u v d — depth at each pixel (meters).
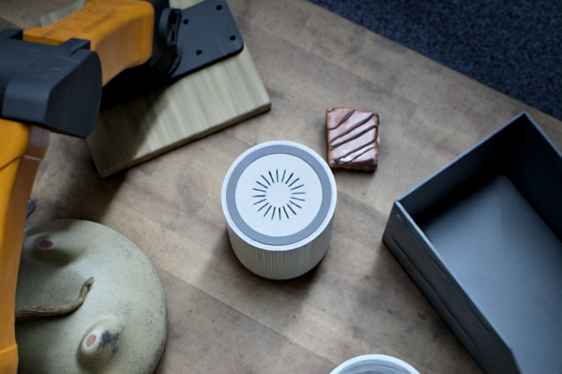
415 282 0.956
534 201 0.946
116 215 1.008
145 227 1.002
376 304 0.962
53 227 0.918
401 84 0.999
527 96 1.805
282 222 0.868
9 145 0.597
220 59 1.002
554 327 0.934
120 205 1.009
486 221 0.960
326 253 0.976
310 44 1.017
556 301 0.939
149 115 1.005
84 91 0.657
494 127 0.980
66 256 0.871
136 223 1.004
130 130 1.004
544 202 0.927
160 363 0.975
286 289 0.974
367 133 0.965
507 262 0.950
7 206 0.611
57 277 0.876
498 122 0.980
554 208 0.916
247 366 0.965
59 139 1.029
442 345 0.948
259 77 0.999
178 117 1.001
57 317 0.870
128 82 1.003
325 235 0.899
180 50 0.993
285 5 1.028
